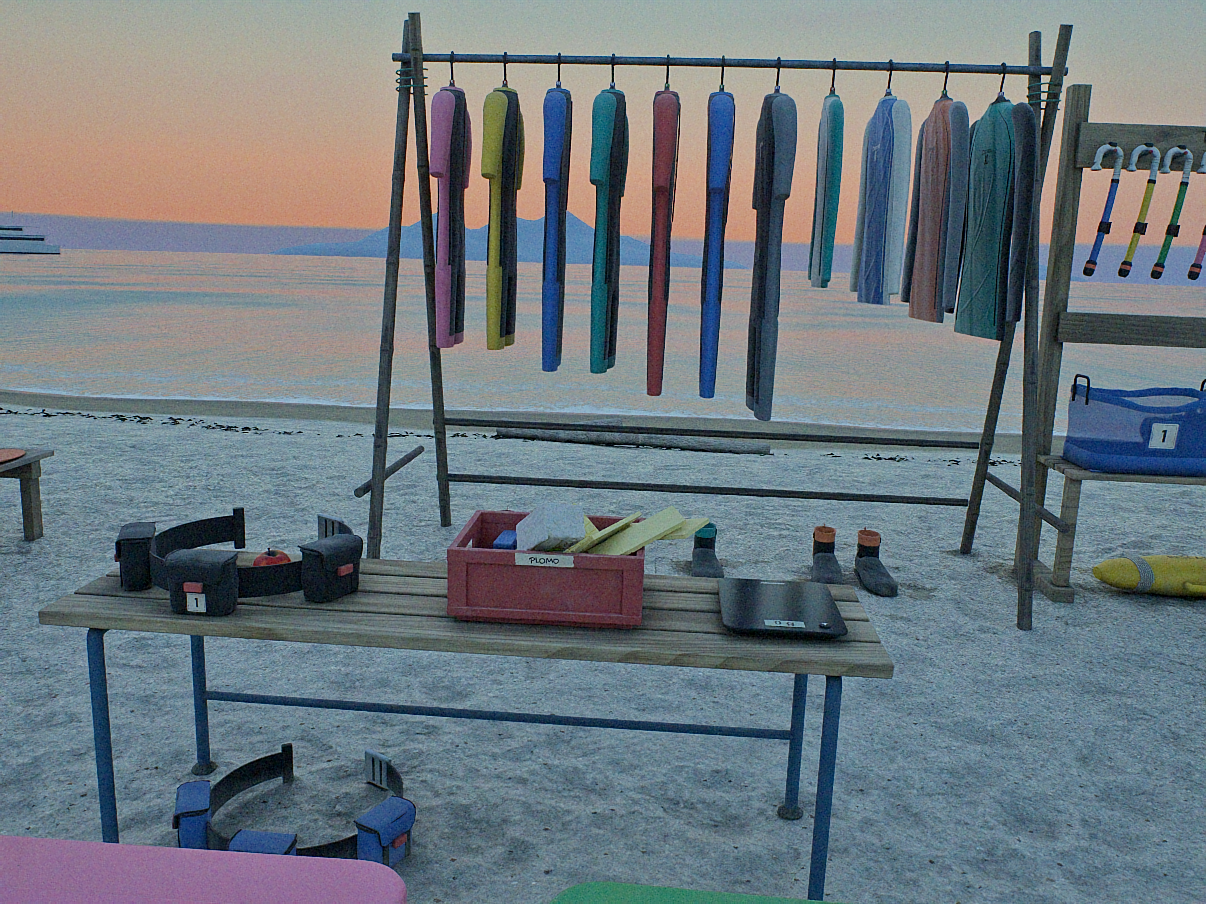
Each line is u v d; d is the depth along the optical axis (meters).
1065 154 3.092
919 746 2.085
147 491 4.070
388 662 2.434
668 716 2.192
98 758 1.530
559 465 4.870
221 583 1.475
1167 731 2.182
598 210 2.901
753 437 3.435
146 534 1.586
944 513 4.143
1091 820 1.812
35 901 0.249
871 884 1.605
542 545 1.472
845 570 3.302
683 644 1.439
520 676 2.379
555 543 1.468
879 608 2.942
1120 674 2.496
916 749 2.072
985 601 3.034
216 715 2.120
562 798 1.840
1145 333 3.148
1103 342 3.164
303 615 1.503
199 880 0.263
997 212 2.860
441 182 2.929
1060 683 2.431
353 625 1.470
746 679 2.403
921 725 2.183
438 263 2.962
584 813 1.792
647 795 1.860
